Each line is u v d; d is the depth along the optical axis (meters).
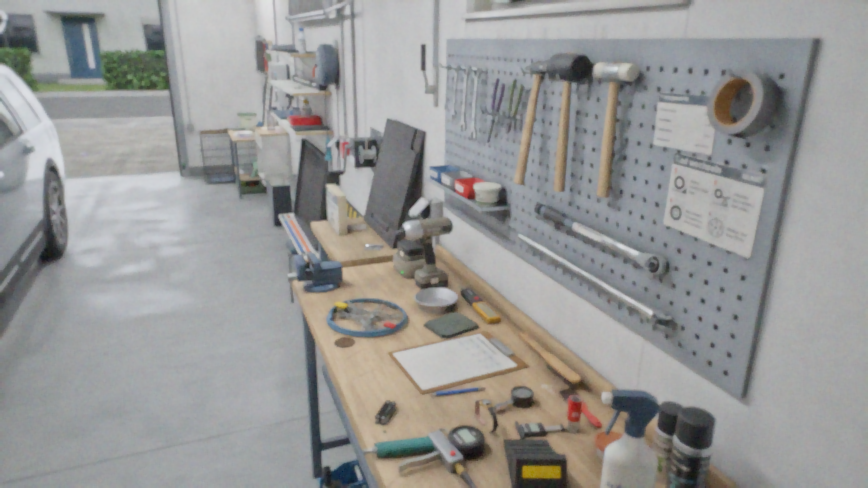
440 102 2.280
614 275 1.388
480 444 1.254
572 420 1.332
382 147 2.866
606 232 1.399
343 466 2.335
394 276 2.220
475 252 2.128
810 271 0.954
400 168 2.609
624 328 1.397
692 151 1.131
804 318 0.973
